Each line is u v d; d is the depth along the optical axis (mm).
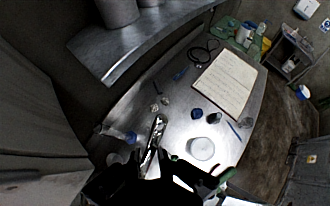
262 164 1095
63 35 144
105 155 443
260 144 1207
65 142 85
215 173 400
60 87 203
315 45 698
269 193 895
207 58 622
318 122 1146
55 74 175
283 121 1286
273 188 912
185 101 526
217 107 509
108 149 454
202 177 93
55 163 53
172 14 156
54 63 159
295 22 777
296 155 983
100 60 121
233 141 445
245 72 566
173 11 161
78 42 149
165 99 512
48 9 82
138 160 129
